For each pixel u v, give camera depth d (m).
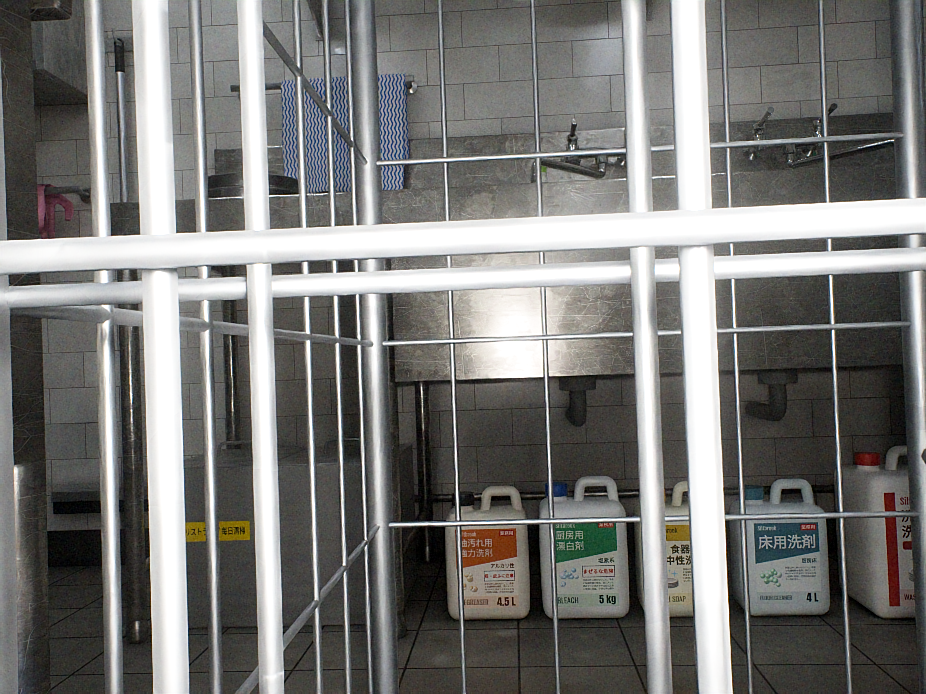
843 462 2.159
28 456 0.528
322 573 1.673
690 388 0.097
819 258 0.139
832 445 2.162
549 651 1.480
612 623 1.622
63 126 2.299
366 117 0.578
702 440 0.096
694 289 0.097
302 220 0.397
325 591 0.410
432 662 1.446
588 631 1.580
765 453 2.172
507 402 2.215
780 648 1.459
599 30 2.212
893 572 1.582
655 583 0.136
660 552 0.136
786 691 1.276
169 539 0.100
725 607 0.097
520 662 1.431
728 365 1.524
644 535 0.136
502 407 2.215
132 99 2.288
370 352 0.575
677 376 2.188
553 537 0.574
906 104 0.557
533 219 0.095
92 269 0.098
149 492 0.101
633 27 0.137
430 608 1.762
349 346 2.243
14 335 0.518
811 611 1.618
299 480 1.678
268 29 0.345
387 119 2.156
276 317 2.256
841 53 2.172
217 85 2.274
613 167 2.184
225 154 2.248
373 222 0.577
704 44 0.098
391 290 0.144
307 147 2.170
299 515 1.678
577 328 1.542
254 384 0.141
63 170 2.298
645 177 0.137
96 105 0.200
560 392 2.206
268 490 0.140
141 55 0.101
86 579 2.129
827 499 2.161
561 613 1.644
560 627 1.608
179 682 0.101
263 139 0.142
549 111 2.217
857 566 1.664
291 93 2.172
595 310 1.541
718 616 0.096
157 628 0.100
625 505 2.192
